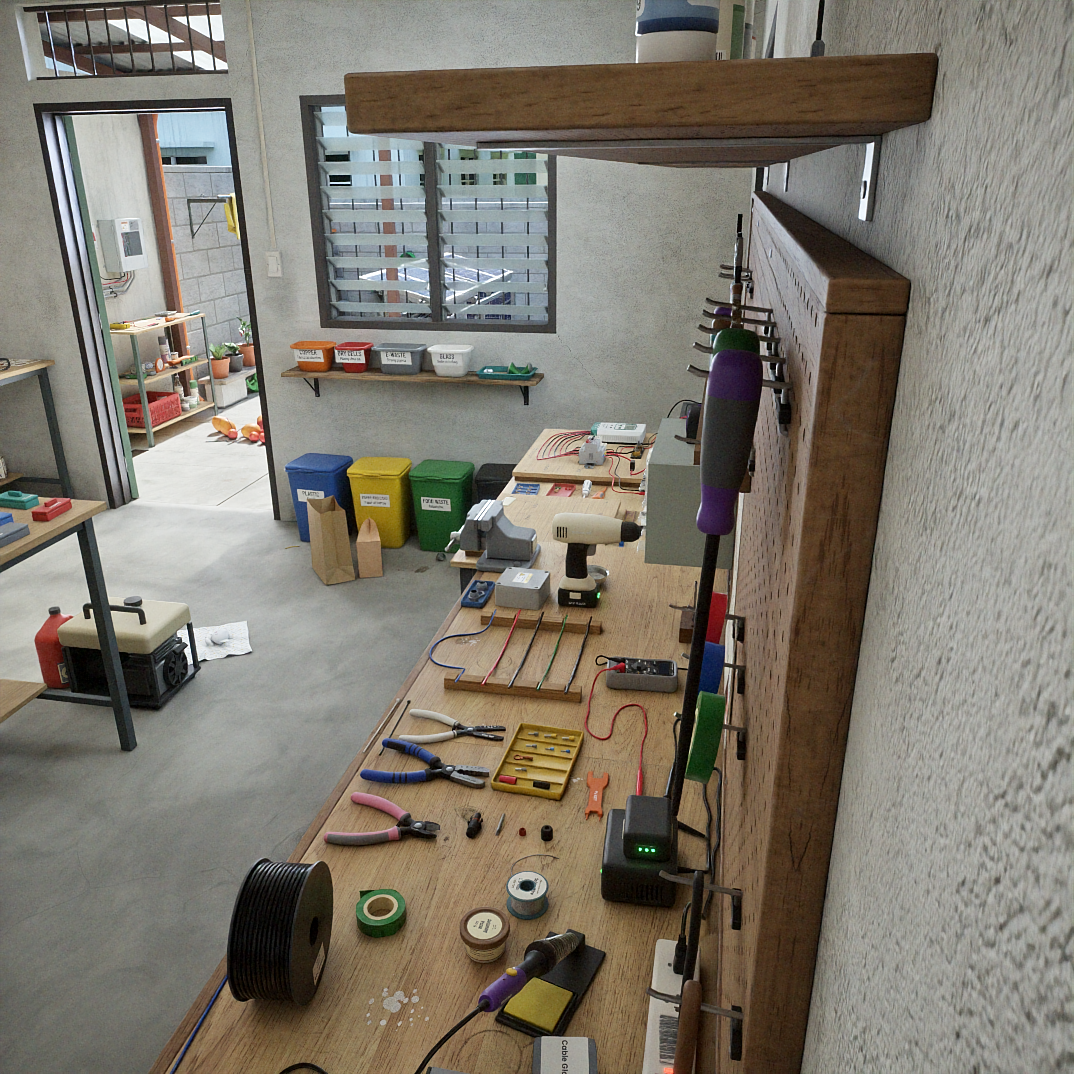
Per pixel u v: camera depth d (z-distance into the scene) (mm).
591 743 1499
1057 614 159
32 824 2670
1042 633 165
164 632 3218
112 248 6263
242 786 2827
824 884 400
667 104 307
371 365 4589
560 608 1968
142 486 5609
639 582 2089
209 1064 962
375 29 4015
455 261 4361
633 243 4116
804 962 417
